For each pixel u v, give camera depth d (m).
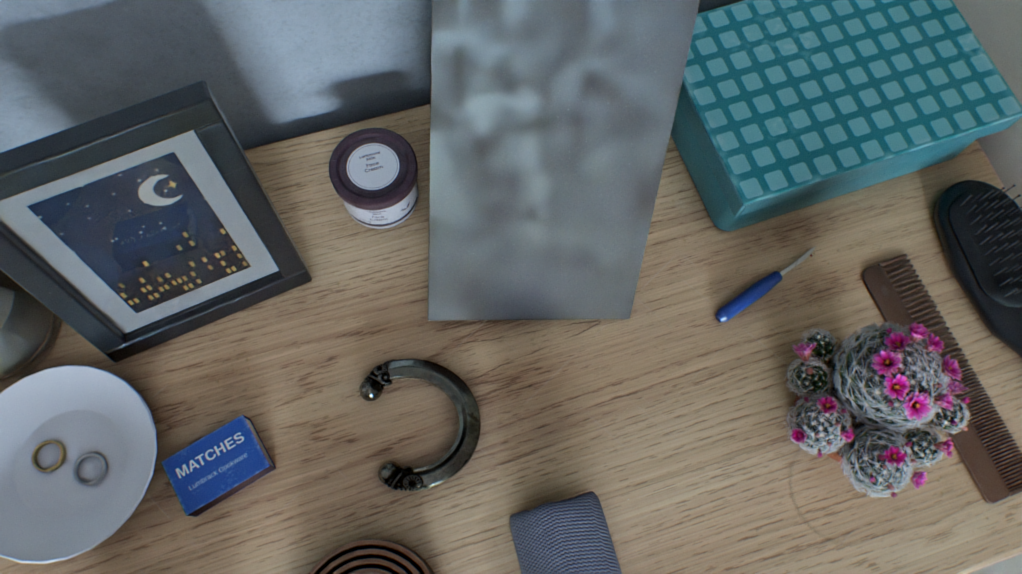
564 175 0.453
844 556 0.486
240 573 0.470
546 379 0.518
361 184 0.513
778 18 0.544
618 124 0.437
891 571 0.484
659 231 0.558
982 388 0.524
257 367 0.513
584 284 0.506
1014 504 0.501
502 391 0.514
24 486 0.477
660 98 0.430
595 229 0.480
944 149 0.552
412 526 0.483
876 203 0.573
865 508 0.497
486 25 0.394
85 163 0.375
